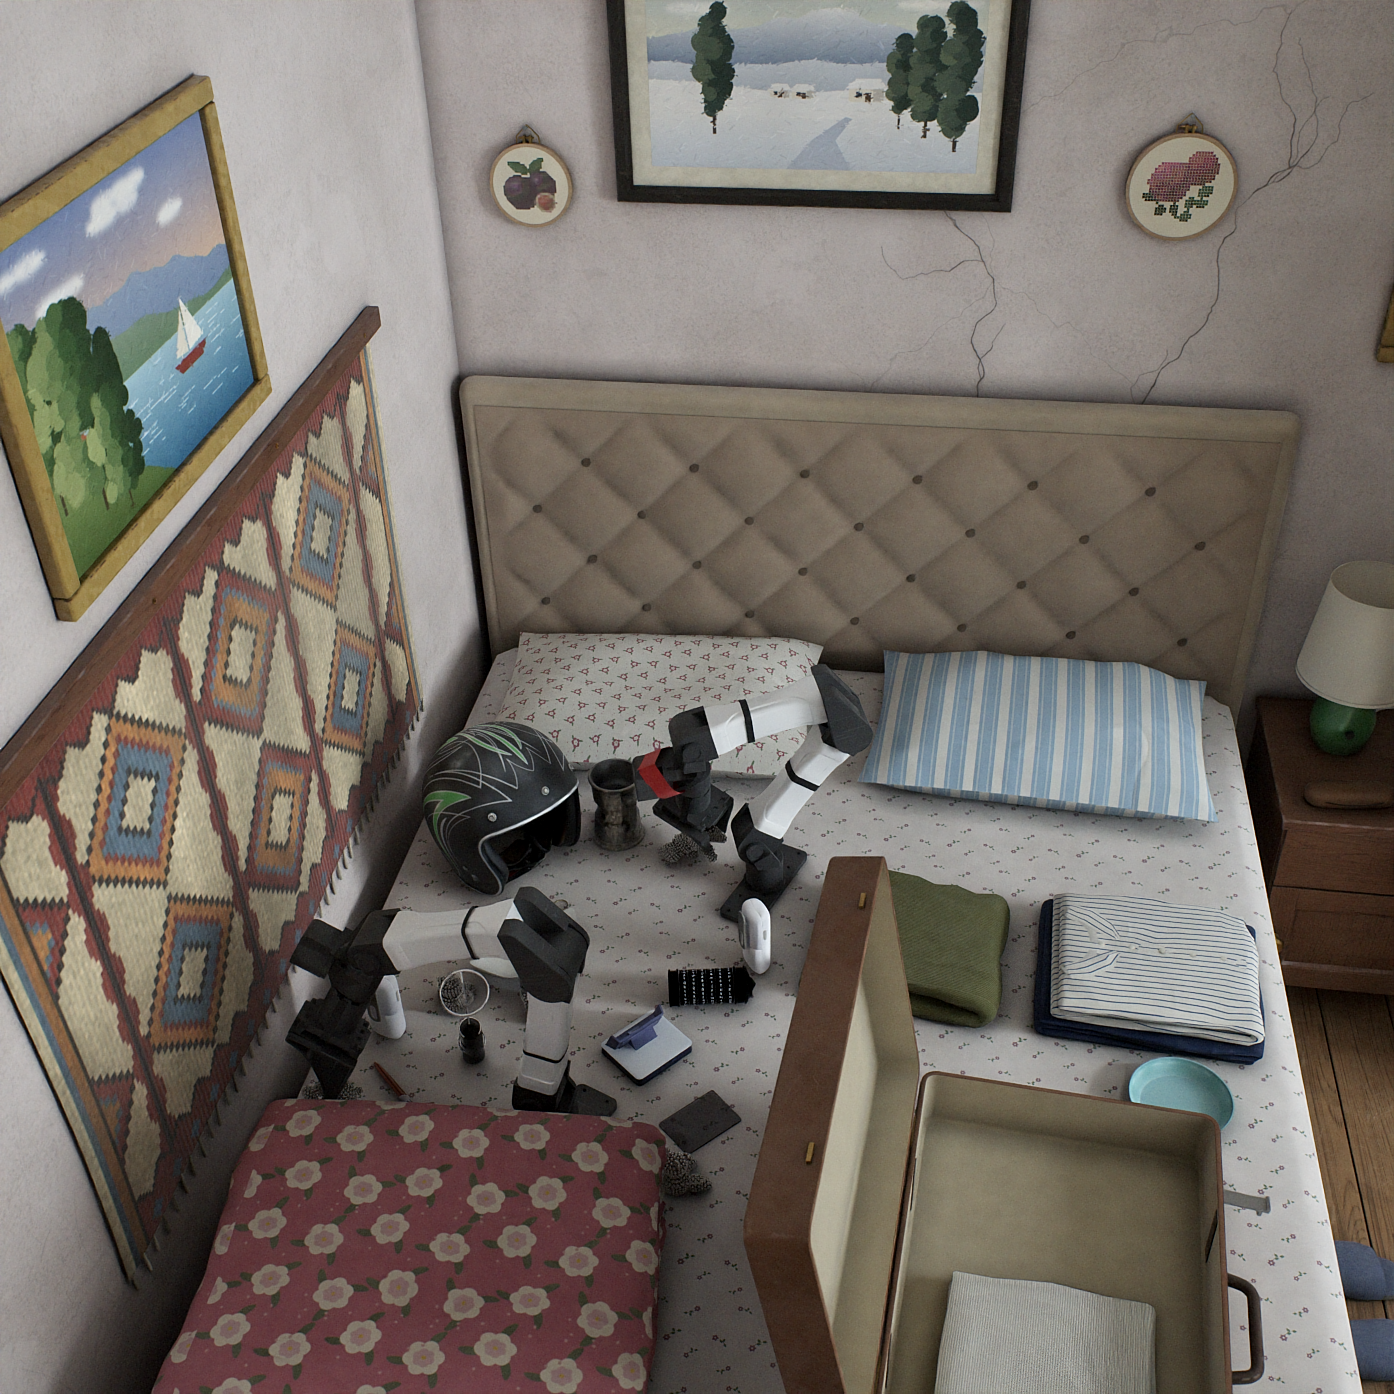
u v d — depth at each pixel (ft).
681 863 8.950
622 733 9.442
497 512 10.276
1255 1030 7.515
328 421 7.928
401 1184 6.448
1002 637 10.193
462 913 6.660
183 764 6.623
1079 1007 7.645
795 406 9.541
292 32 7.213
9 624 5.322
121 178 5.756
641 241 9.368
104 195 5.649
